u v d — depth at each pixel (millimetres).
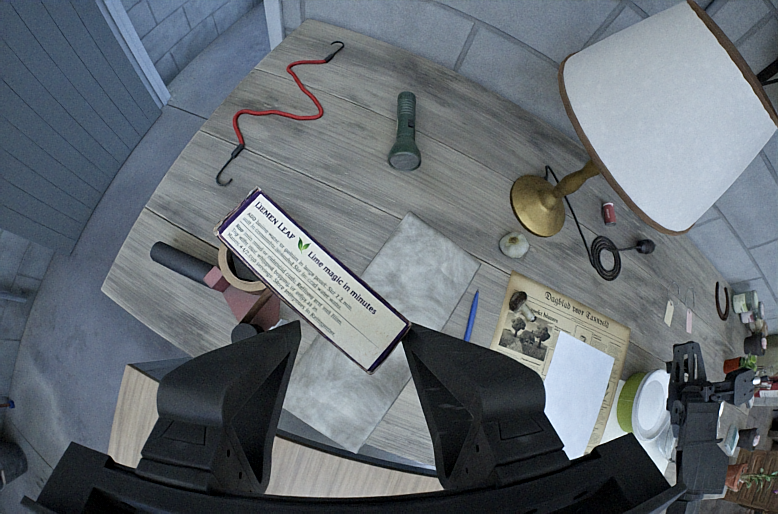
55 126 765
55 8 462
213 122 491
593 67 239
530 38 448
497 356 88
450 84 587
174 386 62
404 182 511
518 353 467
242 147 478
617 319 513
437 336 113
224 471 57
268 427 92
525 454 57
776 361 545
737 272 574
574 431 445
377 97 549
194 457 52
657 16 166
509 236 490
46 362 974
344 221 479
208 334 409
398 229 486
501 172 547
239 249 115
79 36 644
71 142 889
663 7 246
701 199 207
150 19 1024
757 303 516
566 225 543
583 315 502
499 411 67
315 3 552
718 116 144
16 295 855
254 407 98
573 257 528
